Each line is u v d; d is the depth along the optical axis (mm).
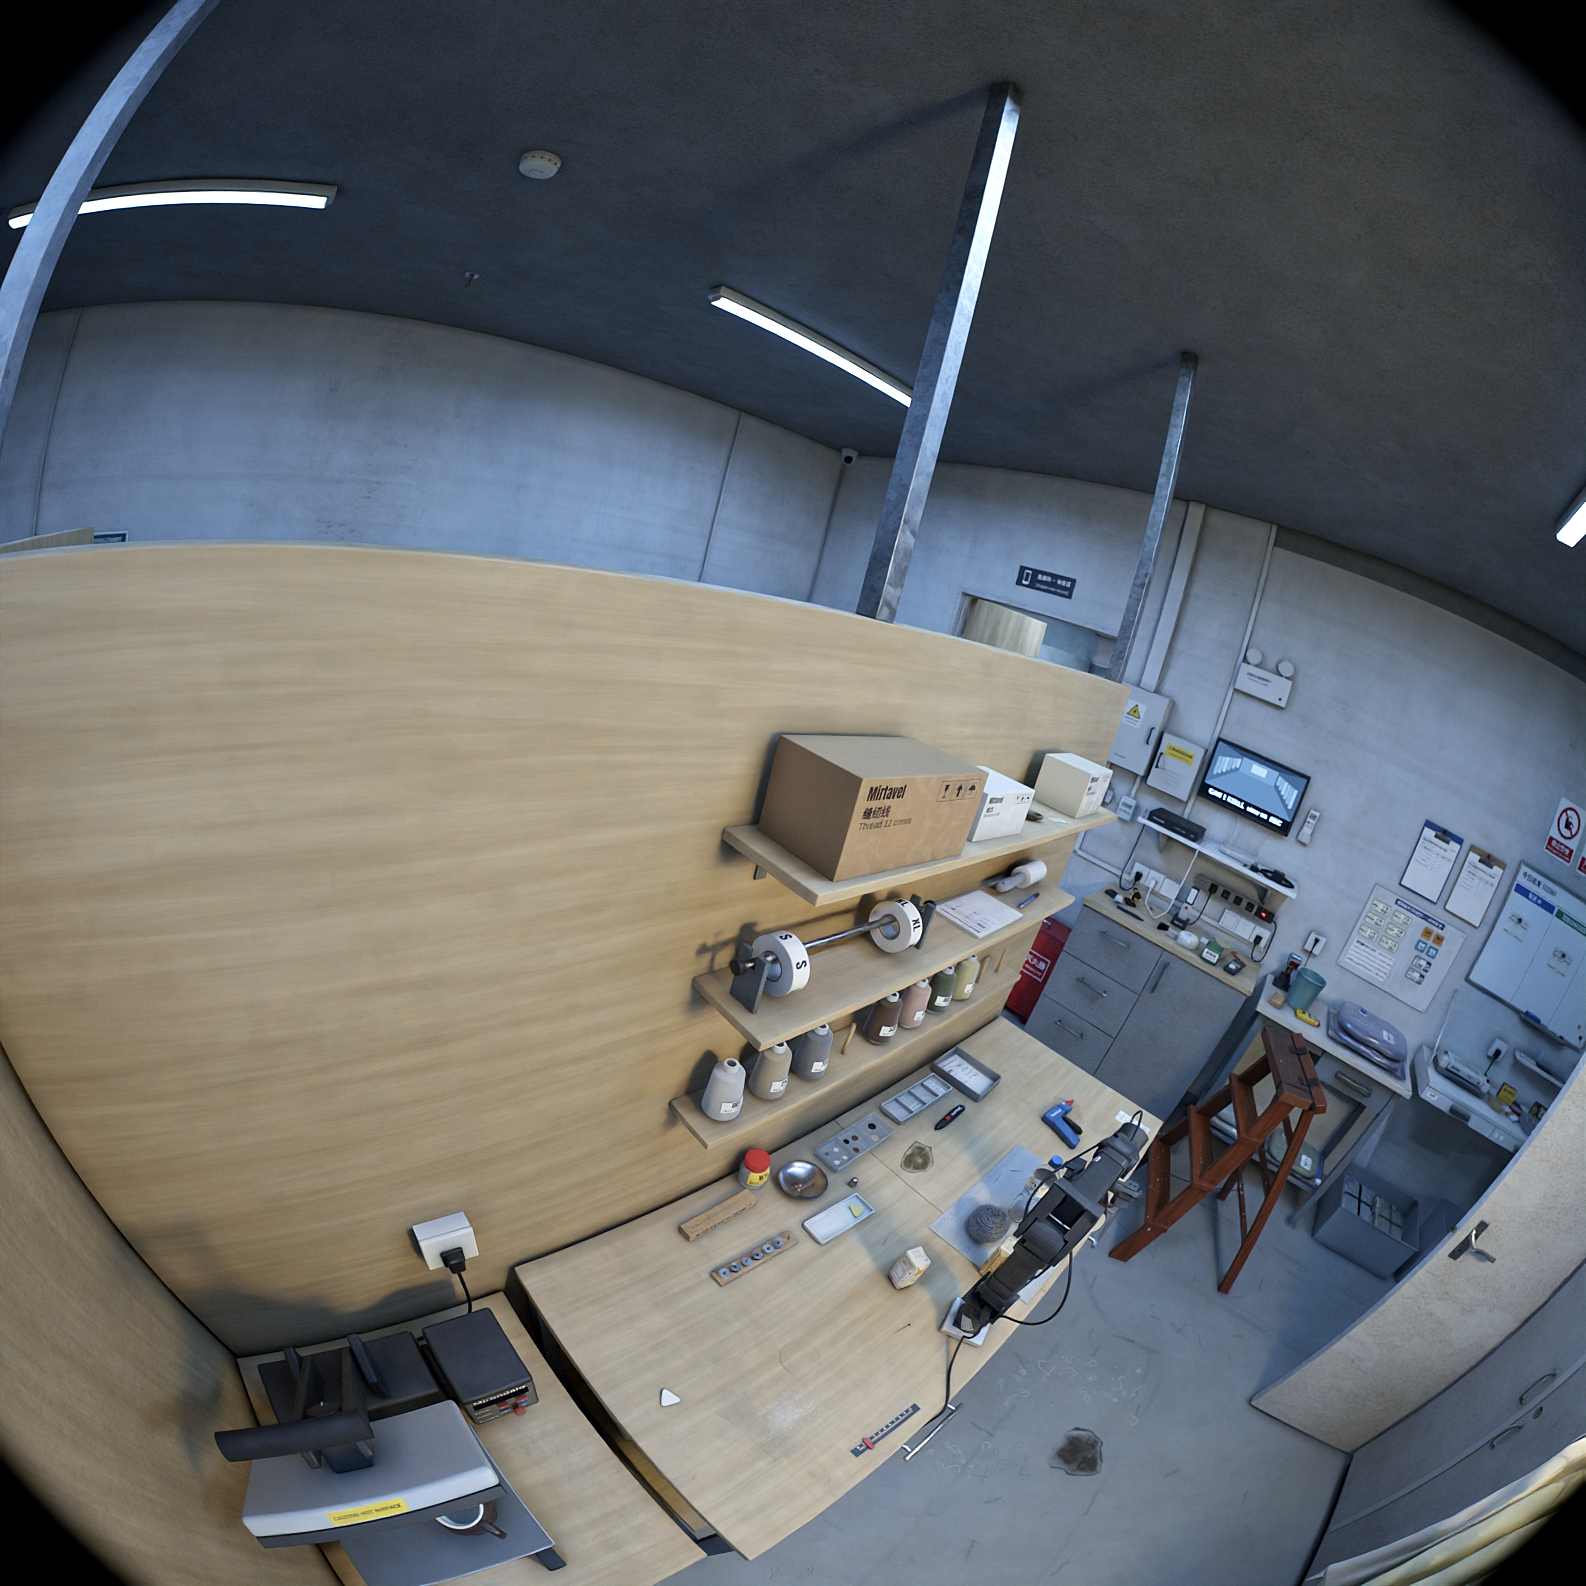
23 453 921
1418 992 1927
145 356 1220
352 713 440
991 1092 1593
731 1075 908
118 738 295
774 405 3206
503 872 600
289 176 697
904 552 830
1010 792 969
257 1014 449
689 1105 948
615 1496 535
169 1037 379
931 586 3781
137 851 329
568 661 562
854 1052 1169
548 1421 633
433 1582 244
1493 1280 636
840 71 586
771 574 4197
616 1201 972
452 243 1338
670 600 608
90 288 706
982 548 3501
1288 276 729
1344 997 2215
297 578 366
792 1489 567
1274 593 2378
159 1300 343
